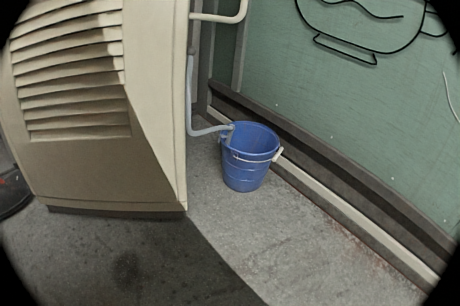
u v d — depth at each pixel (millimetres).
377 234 643
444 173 410
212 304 508
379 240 638
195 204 808
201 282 563
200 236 698
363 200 701
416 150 484
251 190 880
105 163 532
